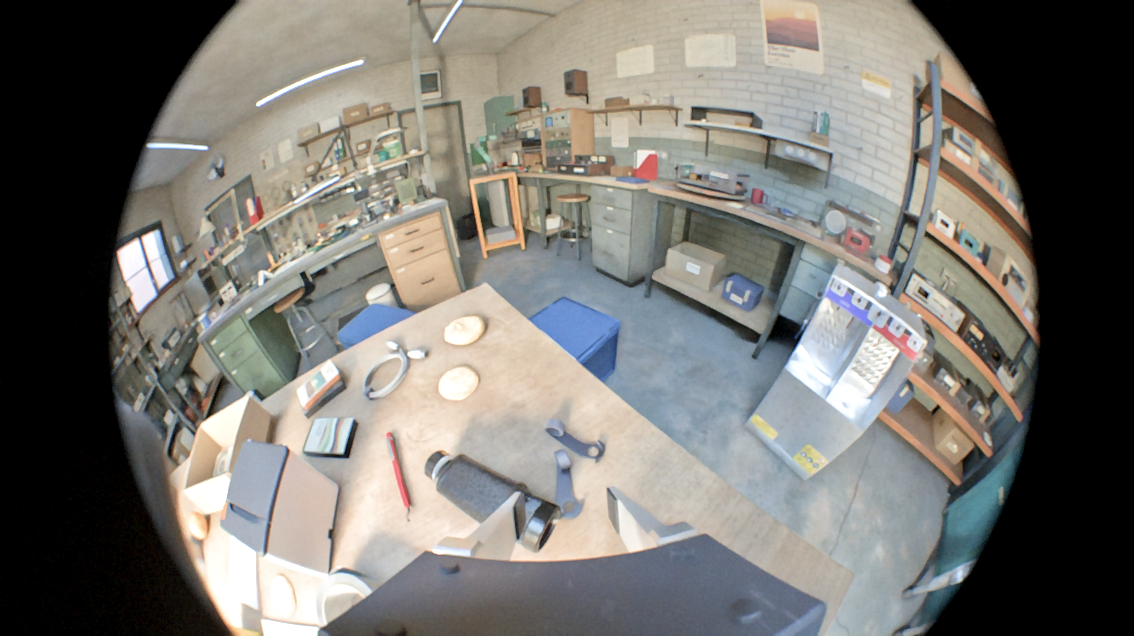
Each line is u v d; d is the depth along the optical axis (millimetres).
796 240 961
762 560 159
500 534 92
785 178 1210
